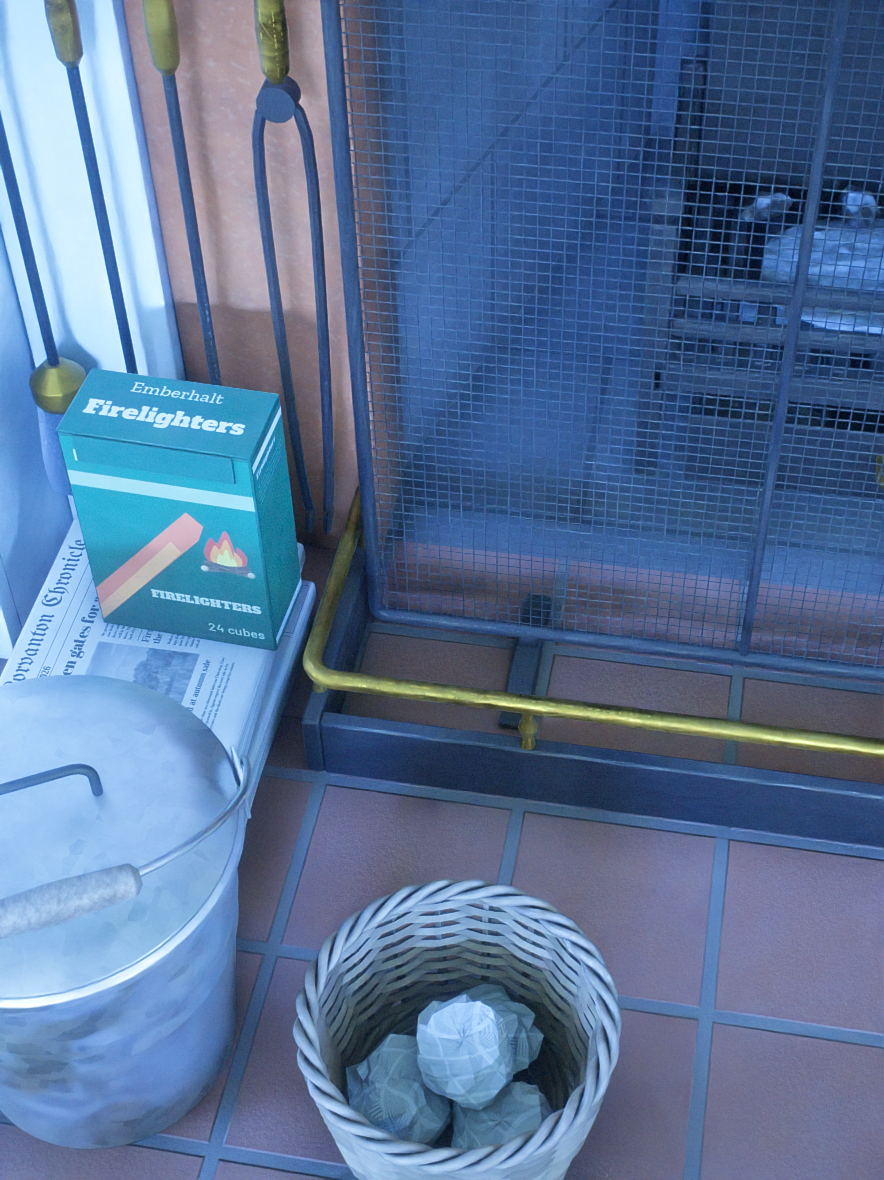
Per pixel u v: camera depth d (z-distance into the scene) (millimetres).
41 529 1449
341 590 1321
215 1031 1111
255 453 1155
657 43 1845
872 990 1197
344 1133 1034
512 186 1593
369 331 1333
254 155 1153
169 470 1168
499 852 1282
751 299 1401
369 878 1270
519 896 1115
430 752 1292
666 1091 1150
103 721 1052
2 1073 1042
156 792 1015
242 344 1350
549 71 1586
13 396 1359
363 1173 1080
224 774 1034
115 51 1165
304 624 1370
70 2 1097
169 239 1289
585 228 1813
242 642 1286
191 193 1190
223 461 1150
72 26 1107
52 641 1298
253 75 1176
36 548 1443
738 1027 1180
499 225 1594
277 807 1315
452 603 1393
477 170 1505
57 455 1368
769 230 1583
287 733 1364
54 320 1349
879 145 1582
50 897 884
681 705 1373
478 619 1404
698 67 1555
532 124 1589
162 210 1271
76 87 1142
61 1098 1060
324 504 1382
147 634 1300
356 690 1256
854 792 1238
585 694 1383
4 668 1283
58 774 988
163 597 1270
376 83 1254
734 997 1196
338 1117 1020
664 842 1285
